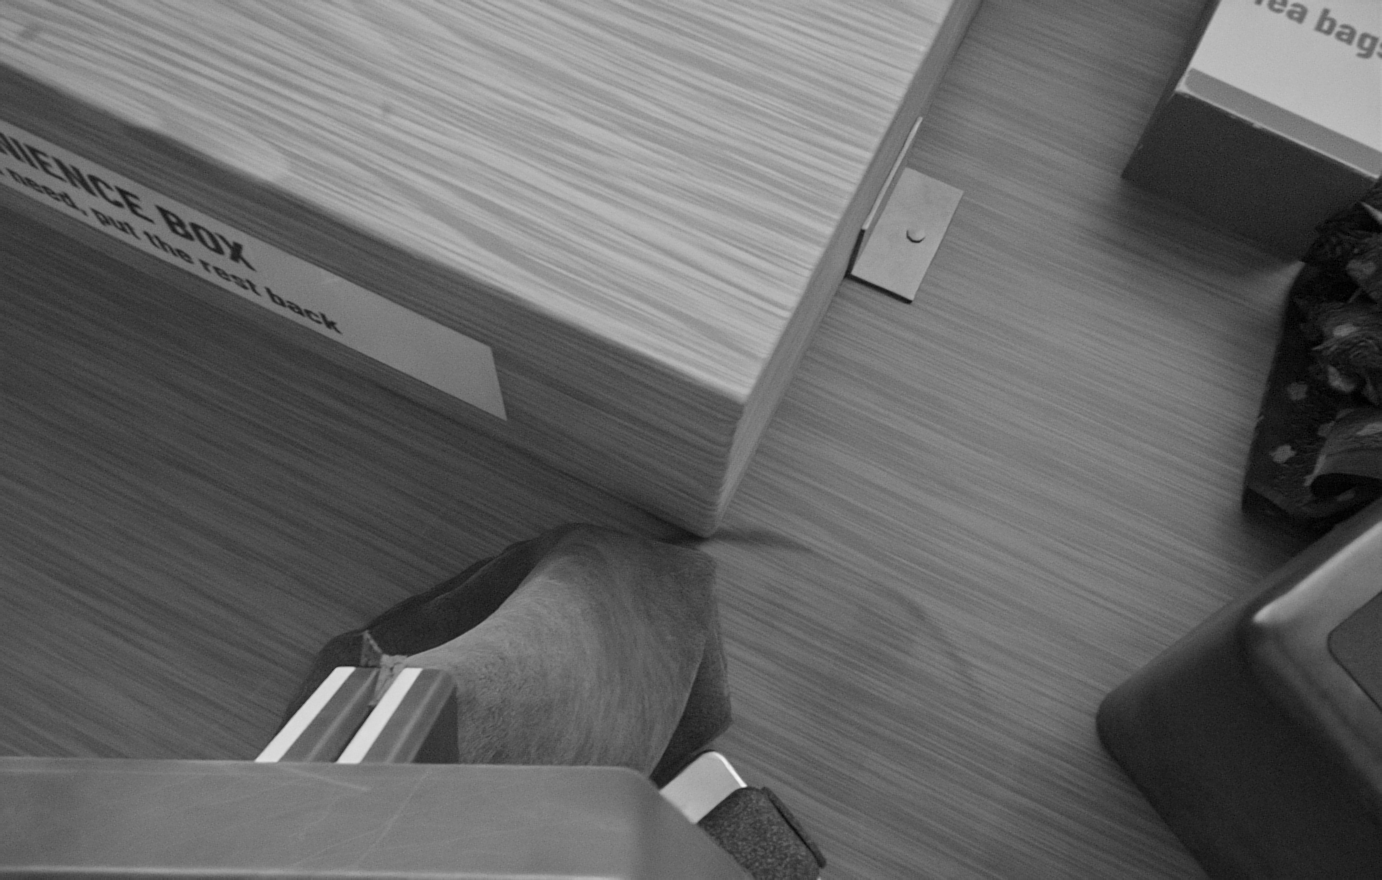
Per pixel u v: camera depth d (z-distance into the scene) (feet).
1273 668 0.902
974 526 1.295
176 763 0.483
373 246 0.986
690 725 1.162
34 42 1.019
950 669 1.236
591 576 1.023
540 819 0.449
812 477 1.307
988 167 1.470
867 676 1.229
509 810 0.455
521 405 1.171
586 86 1.031
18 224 1.375
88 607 1.217
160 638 1.208
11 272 1.352
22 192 1.296
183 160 1.010
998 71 1.525
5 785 0.465
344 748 0.603
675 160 1.007
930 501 1.303
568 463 1.257
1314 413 1.350
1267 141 1.318
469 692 0.758
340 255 1.052
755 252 0.978
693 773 1.167
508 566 1.201
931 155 1.473
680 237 0.980
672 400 0.996
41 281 1.349
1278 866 1.031
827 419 1.334
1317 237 1.395
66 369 1.311
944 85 1.513
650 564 1.193
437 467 1.290
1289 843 0.996
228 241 1.142
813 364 1.359
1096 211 1.454
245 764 0.483
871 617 1.252
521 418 1.203
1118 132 1.499
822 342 1.370
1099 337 1.389
